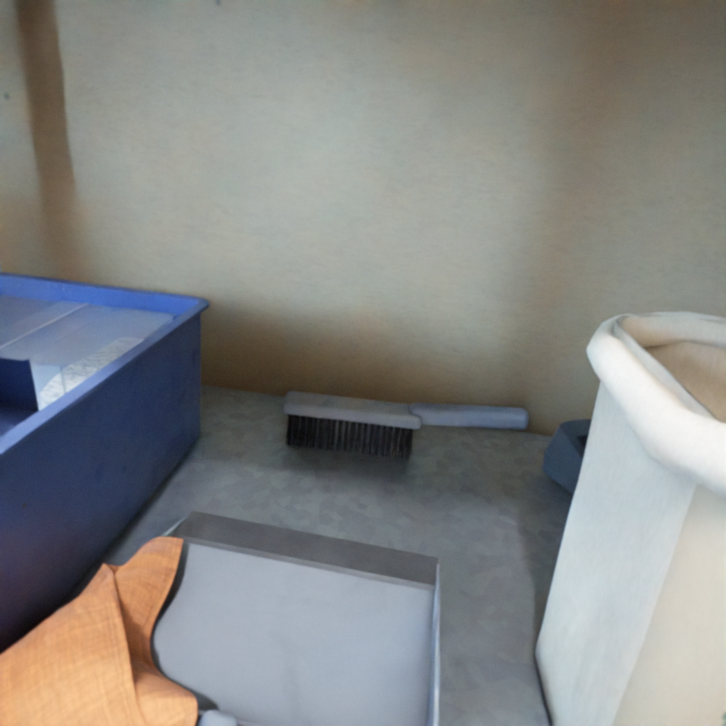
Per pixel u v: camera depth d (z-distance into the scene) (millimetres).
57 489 393
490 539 534
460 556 510
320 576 468
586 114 629
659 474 245
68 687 318
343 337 781
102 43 684
